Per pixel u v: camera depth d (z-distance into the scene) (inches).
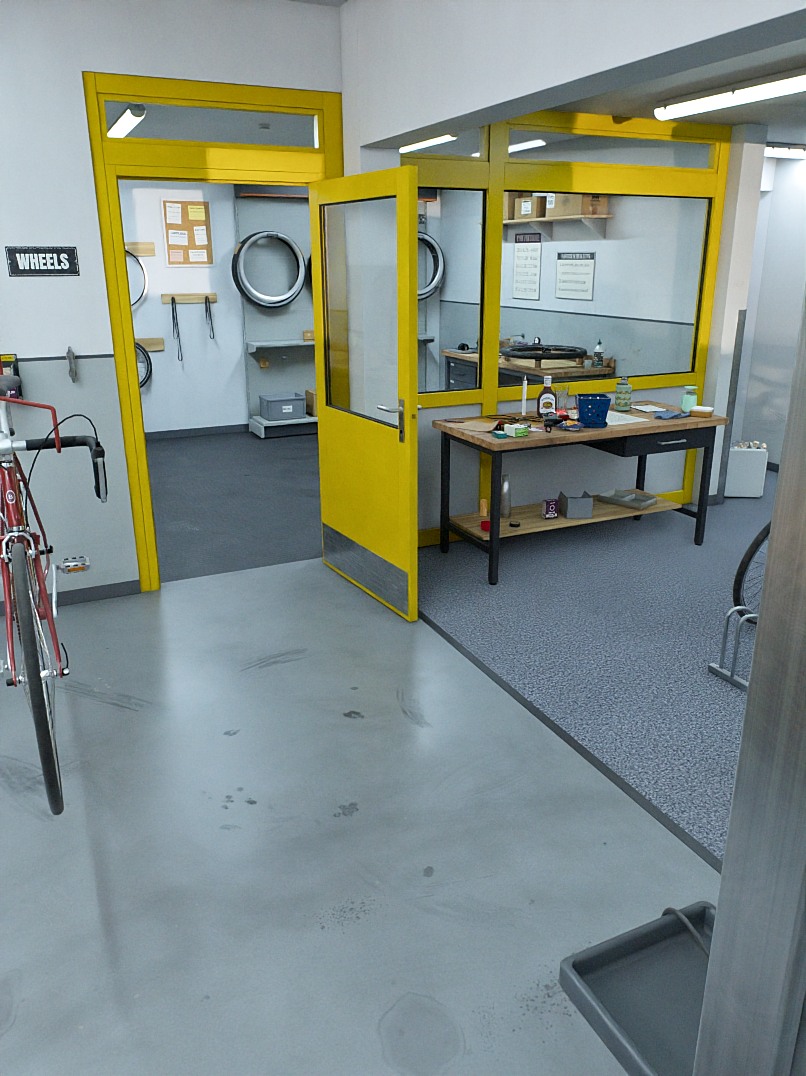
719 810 104.39
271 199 311.12
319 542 203.15
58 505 160.57
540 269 284.66
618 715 126.09
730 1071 17.95
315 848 97.89
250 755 116.23
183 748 117.94
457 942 84.39
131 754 116.55
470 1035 74.30
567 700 130.40
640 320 243.49
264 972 80.92
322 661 143.24
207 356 318.72
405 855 96.70
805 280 248.71
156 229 298.20
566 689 133.72
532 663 142.31
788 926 15.87
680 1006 31.47
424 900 89.92
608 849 97.58
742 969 17.18
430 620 159.16
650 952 33.88
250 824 102.07
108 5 140.97
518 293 298.53
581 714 126.40
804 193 244.98
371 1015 76.29
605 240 252.60
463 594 171.54
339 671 139.76
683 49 84.42
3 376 103.02
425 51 129.85
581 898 90.13
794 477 14.32
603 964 33.02
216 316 315.92
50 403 154.78
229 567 186.91
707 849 97.44
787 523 14.59
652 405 205.61
